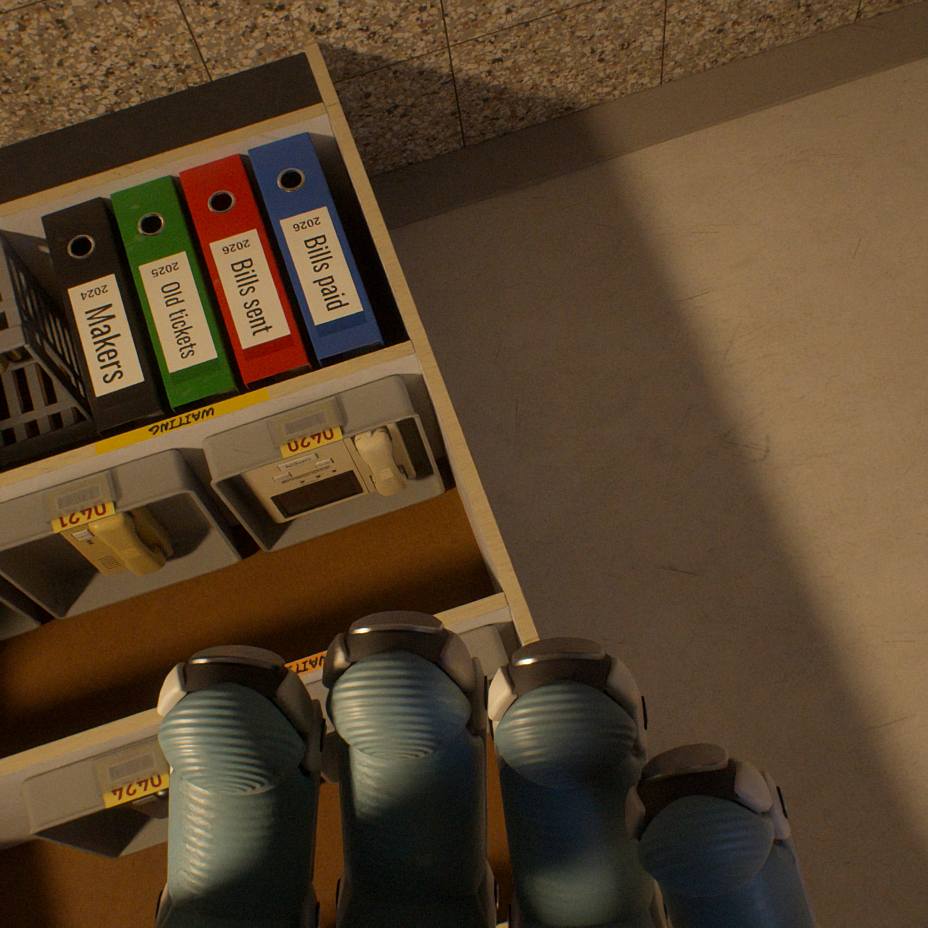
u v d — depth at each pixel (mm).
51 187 1790
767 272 2032
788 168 2091
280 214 1762
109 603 1893
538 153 2122
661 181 2101
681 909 140
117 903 1775
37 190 1790
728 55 2136
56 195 1773
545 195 2109
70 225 1783
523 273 2064
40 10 1633
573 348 2013
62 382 1834
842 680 1812
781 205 2070
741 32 2094
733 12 2045
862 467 1914
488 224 2098
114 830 1785
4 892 1791
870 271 2019
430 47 1906
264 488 1764
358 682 134
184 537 1918
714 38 2087
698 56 2115
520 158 2121
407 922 158
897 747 1776
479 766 157
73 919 1772
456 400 1999
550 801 146
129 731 1516
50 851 1805
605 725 128
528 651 133
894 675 1809
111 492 1657
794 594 1858
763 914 138
